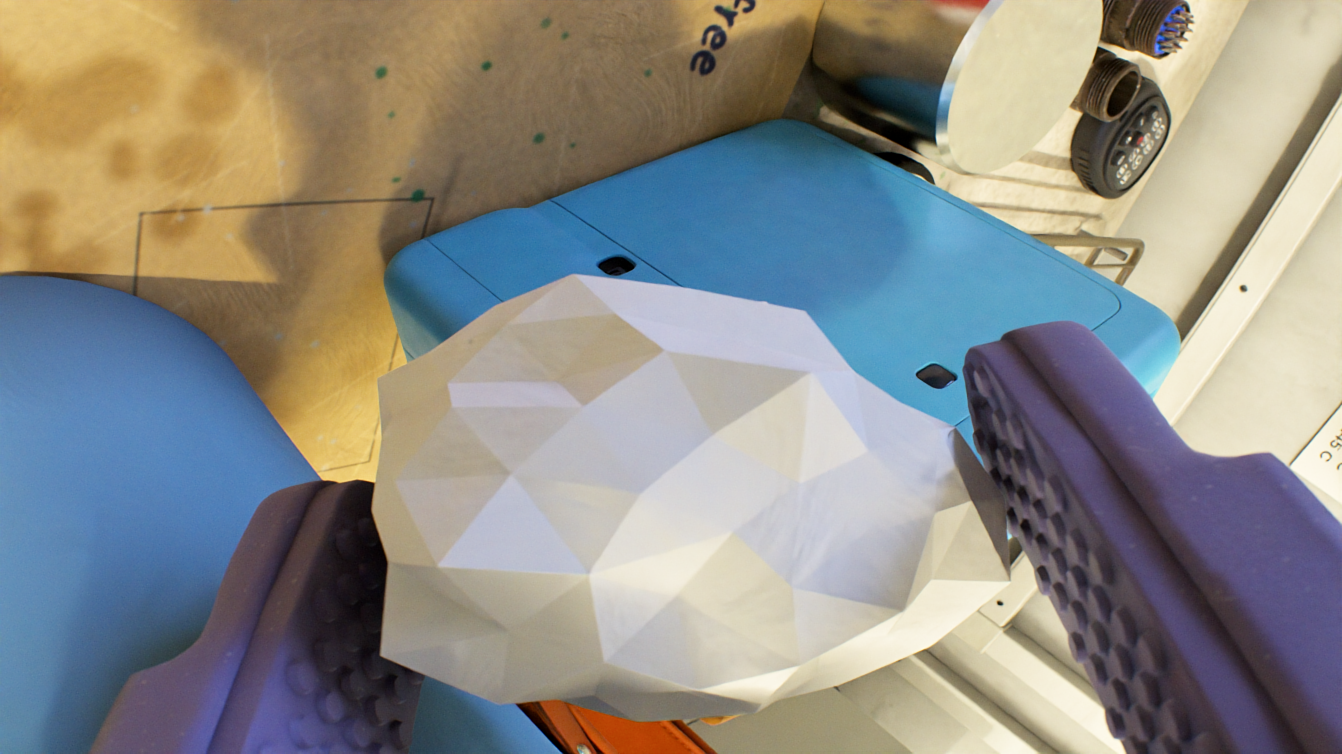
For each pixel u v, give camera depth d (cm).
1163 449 6.0
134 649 9.0
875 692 70.6
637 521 5.9
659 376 6.1
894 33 21.9
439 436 6.2
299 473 14.8
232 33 14.3
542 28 18.5
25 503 10.1
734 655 6.3
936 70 21.5
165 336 15.5
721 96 23.3
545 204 21.1
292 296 19.0
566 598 6.0
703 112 23.4
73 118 13.3
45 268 14.7
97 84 13.3
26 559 9.4
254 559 7.4
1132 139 39.3
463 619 6.3
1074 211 44.5
